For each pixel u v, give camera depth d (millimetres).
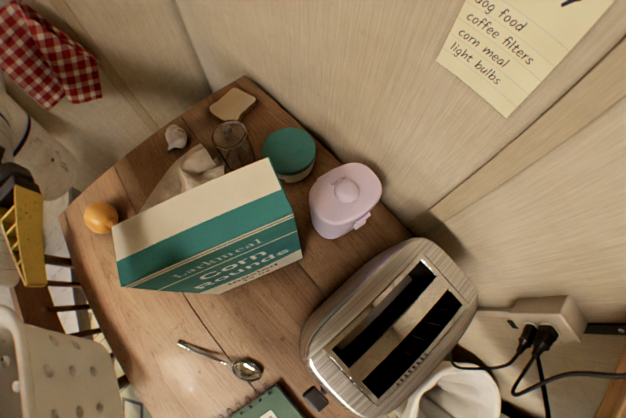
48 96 554
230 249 243
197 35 769
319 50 370
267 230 241
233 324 449
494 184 274
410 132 347
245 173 238
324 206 393
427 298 298
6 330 92
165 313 445
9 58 375
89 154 894
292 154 503
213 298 462
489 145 252
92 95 646
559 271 259
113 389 151
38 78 487
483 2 151
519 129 208
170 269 216
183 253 210
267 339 444
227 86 642
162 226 216
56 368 103
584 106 138
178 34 819
